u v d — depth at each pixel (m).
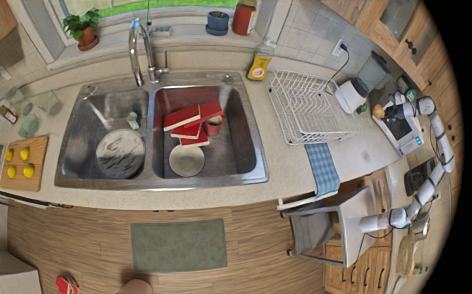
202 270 1.081
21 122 0.620
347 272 0.613
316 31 0.469
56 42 0.518
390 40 0.147
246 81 0.689
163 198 0.480
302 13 0.410
